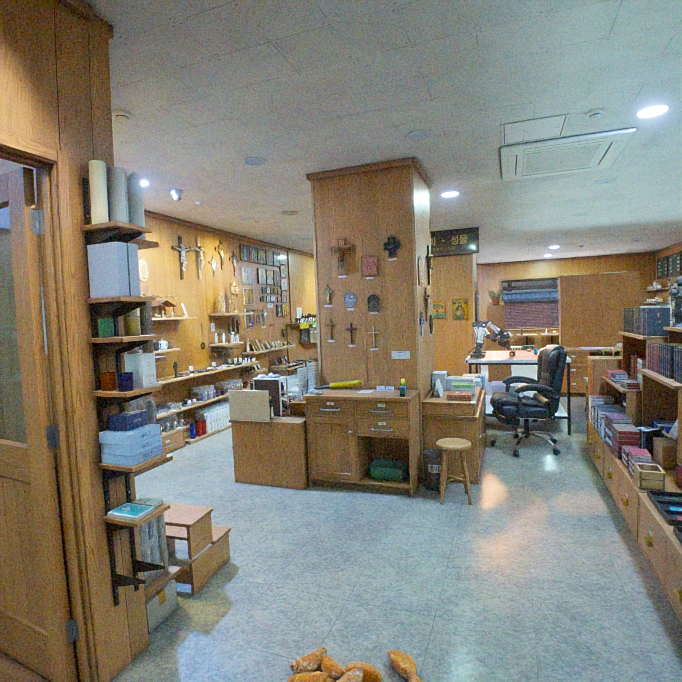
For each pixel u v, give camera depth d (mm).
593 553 2596
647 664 1751
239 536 3009
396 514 3249
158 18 1836
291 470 3806
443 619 2102
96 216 1701
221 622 2143
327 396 3719
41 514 1709
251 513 3363
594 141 3361
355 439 3679
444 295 7299
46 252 1642
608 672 1727
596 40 2107
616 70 2389
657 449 2937
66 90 1664
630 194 5188
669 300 9684
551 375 4364
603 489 3499
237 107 2682
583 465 4052
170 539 2793
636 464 2668
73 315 1672
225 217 5610
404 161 3717
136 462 1725
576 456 4305
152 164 3587
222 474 4241
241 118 2835
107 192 1829
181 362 5602
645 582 2288
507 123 3066
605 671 1733
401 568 2551
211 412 5725
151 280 5149
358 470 3680
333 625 2095
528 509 3223
